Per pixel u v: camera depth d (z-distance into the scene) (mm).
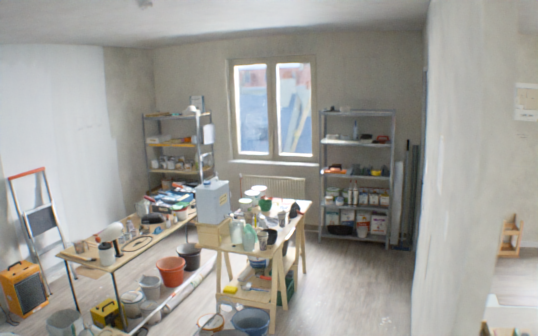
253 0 2371
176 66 4953
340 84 4224
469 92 1081
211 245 2661
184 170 4820
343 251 4159
